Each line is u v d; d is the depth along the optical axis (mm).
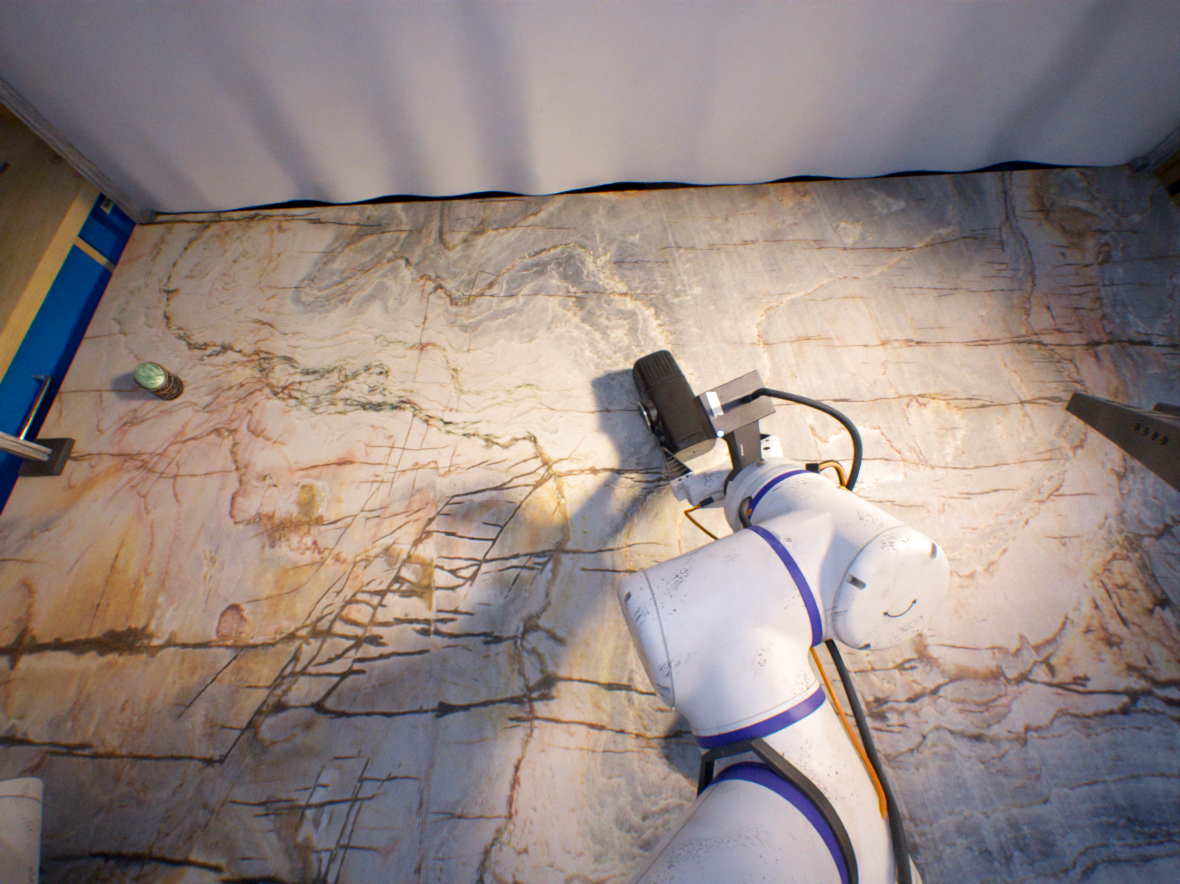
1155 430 215
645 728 586
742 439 487
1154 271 798
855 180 912
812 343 780
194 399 803
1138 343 749
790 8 671
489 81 762
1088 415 262
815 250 853
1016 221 854
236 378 815
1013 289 799
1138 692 572
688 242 876
